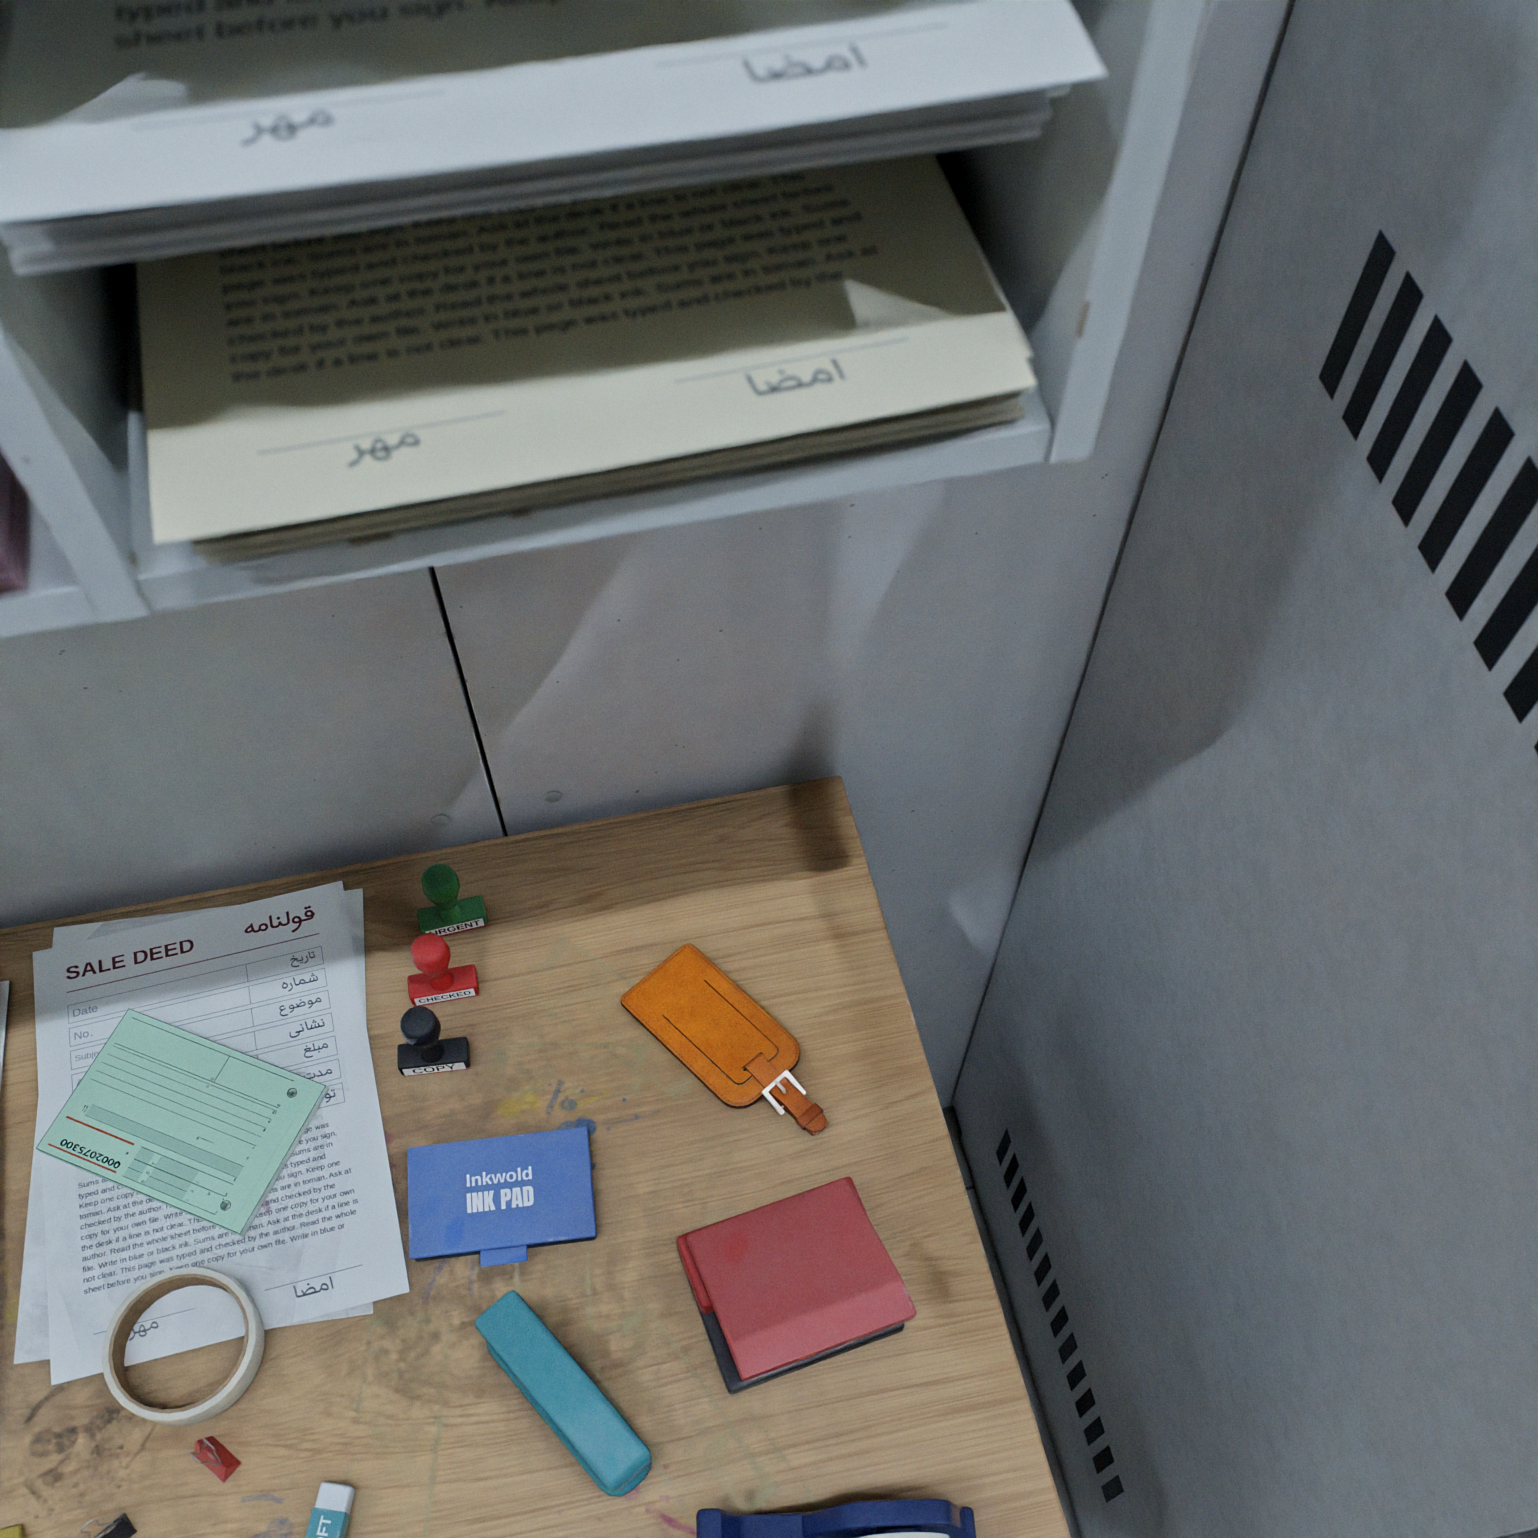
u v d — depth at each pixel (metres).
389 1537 0.785
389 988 0.942
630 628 0.857
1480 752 0.571
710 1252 0.800
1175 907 0.901
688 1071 0.911
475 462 0.333
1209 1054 0.892
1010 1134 1.407
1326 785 0.692
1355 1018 0.708
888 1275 0.767
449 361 0.349
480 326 0.355
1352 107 0.573
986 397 0.353
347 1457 0.805
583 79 0.277
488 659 0.855
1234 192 0.682
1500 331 0.514
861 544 0.836
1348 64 0.570
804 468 0.360
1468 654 0.567
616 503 0.357
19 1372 0.829
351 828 0.971
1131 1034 1.021
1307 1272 0.815
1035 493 0.829
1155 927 0.939
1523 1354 0.621
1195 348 0.738
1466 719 0.576
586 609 0.835
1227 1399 0.973
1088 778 1.008
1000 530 0.850
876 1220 0.864
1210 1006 0.877
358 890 0.975
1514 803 0.557
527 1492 0.795
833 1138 0.888
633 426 0.338
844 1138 0.888
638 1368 0.825
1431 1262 0.681
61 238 0.274
